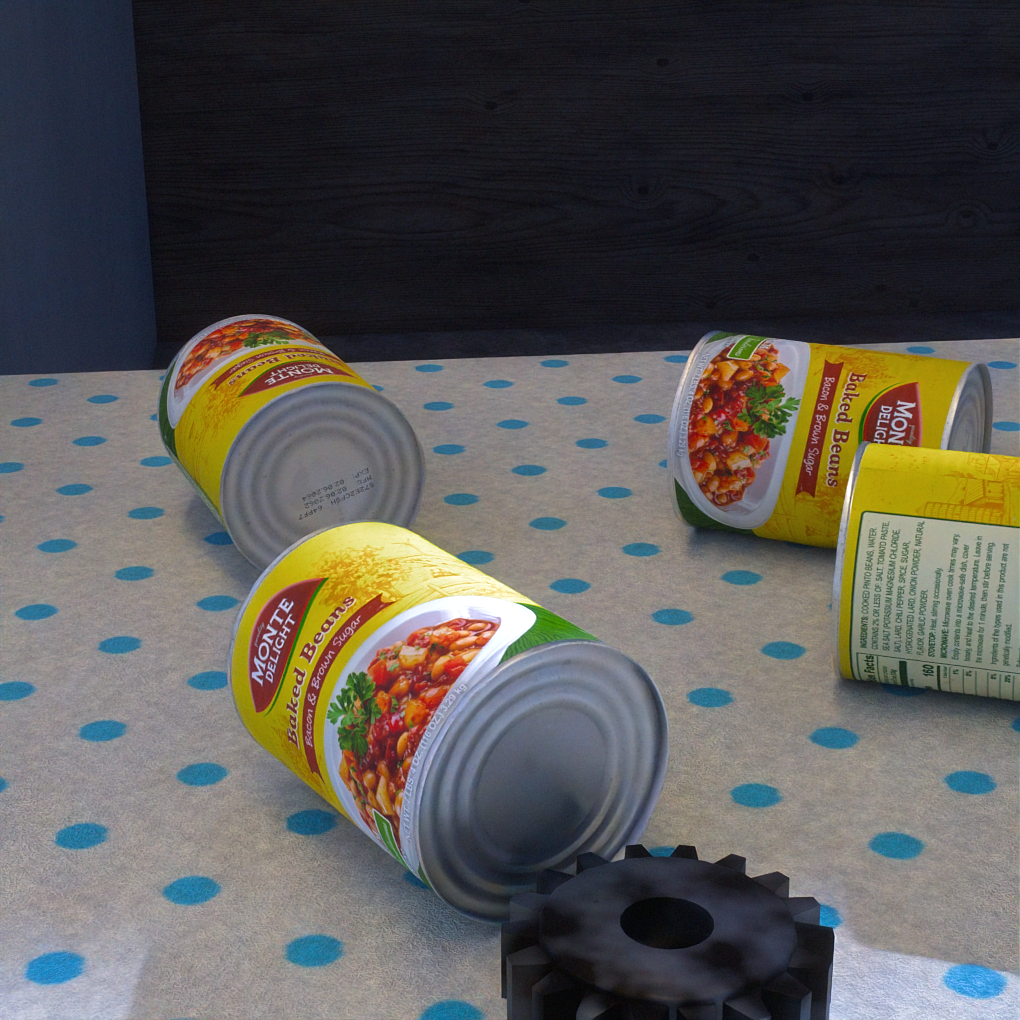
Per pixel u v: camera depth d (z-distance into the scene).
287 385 0.660
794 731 0.574
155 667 0.620
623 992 0.413
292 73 3.697
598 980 0.417
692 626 0.647
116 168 3.137
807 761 0.556
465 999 0.448
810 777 0.547
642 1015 0.408
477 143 3.787
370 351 3.780
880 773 0.549
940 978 0.454
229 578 0.690
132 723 0.582
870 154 3.889
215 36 3.655
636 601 0.668
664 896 0.448
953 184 3.932
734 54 3.784
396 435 0.677
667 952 0.426
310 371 0.671
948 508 0.562
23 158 2.051
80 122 2.629
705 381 0.692
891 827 0.521
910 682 0.584
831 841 0.514
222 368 0.699
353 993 0.450
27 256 2.046
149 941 0.471
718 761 0.557
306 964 0.461
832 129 3.861
